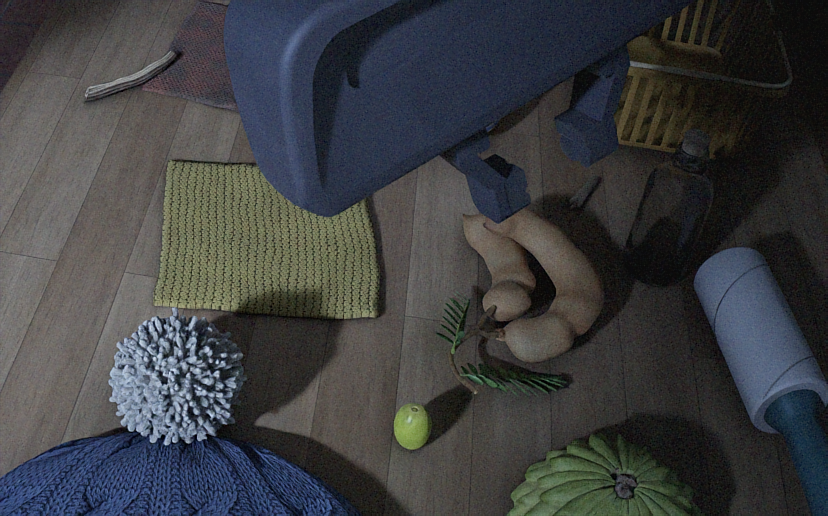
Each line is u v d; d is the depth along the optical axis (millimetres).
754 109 711
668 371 585
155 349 536
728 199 696
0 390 595
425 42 353
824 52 831
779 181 708
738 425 552
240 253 668
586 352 600
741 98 784
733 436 546
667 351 596
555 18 365
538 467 520
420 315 629
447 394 582
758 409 532
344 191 357
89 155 755
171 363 530
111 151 758
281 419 574
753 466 530
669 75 677
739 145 722
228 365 537
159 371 532
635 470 487
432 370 596
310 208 358
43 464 531
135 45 862
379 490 536
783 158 727
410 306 634
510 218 633
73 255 678
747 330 557
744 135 749
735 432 548
